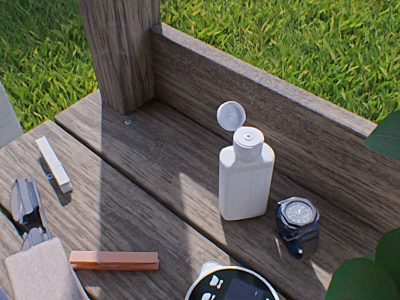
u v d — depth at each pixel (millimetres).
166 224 386
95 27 422
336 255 361
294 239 371
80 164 439
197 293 315
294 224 330
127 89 469
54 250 269
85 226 387
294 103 363
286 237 372
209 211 395
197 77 435
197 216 392
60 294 248
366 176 354
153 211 396
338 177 377
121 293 342
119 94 468
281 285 344
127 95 474
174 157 443
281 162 420
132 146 455
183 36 434
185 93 466
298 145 389
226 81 408
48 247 270
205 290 316
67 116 490
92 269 357
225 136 461
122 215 394
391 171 333
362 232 376
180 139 461
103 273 355
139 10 426
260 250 366
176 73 457
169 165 435
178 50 432
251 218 389
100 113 493
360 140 337
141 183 422
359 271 165
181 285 346
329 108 354
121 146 455
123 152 449
